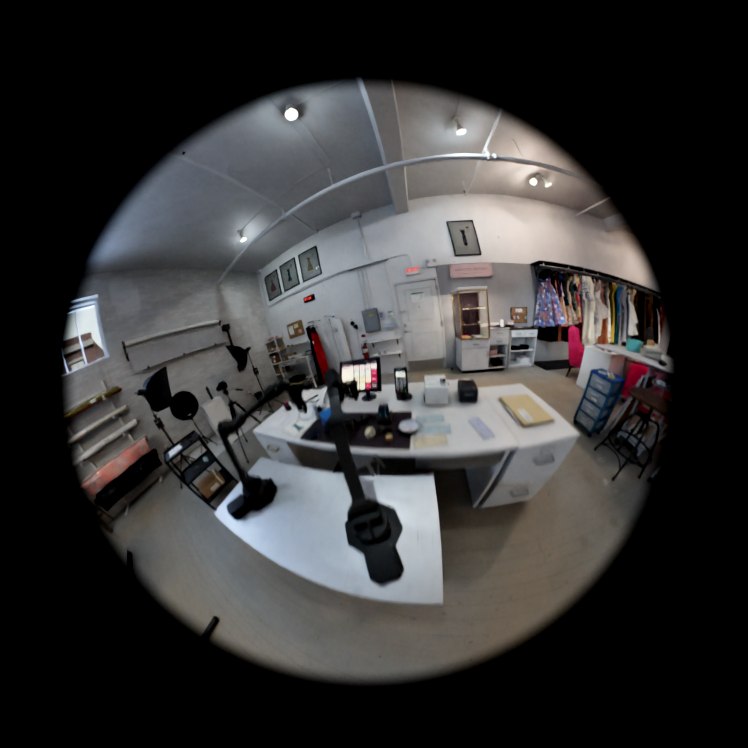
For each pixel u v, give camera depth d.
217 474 1.019
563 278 1.228
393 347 3.485
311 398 1.320
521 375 2.129
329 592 0.383
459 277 2.379
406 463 1.298
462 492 0.868
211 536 0.565
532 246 1.442
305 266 3.112
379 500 0.499
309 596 0.346
